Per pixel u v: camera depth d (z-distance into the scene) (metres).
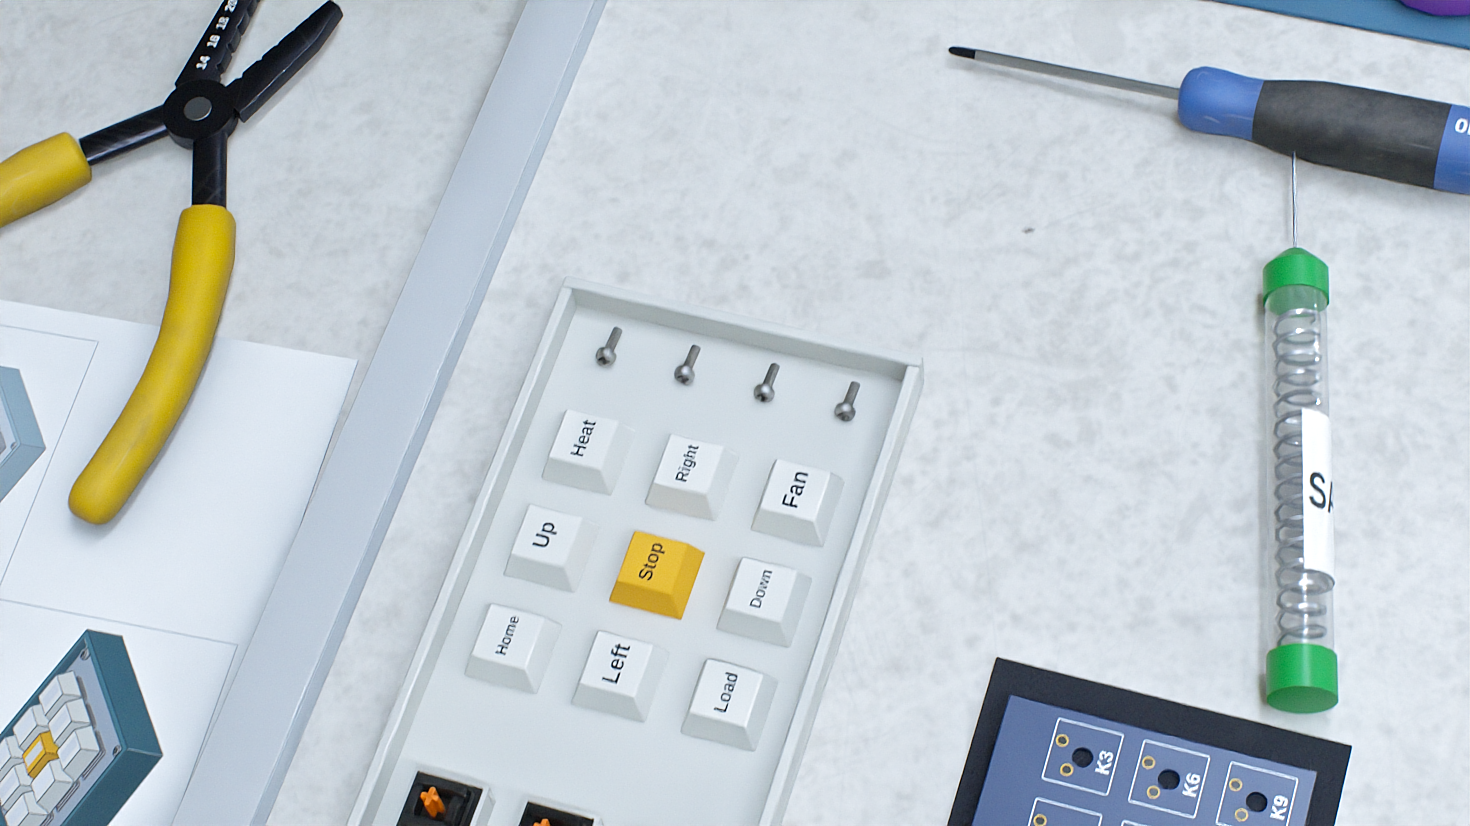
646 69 0.697
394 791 0.603
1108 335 0.646
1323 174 0.663
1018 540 0.622
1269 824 0.575
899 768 0.598
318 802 0.607
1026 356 0.646
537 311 0.665
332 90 0.703
